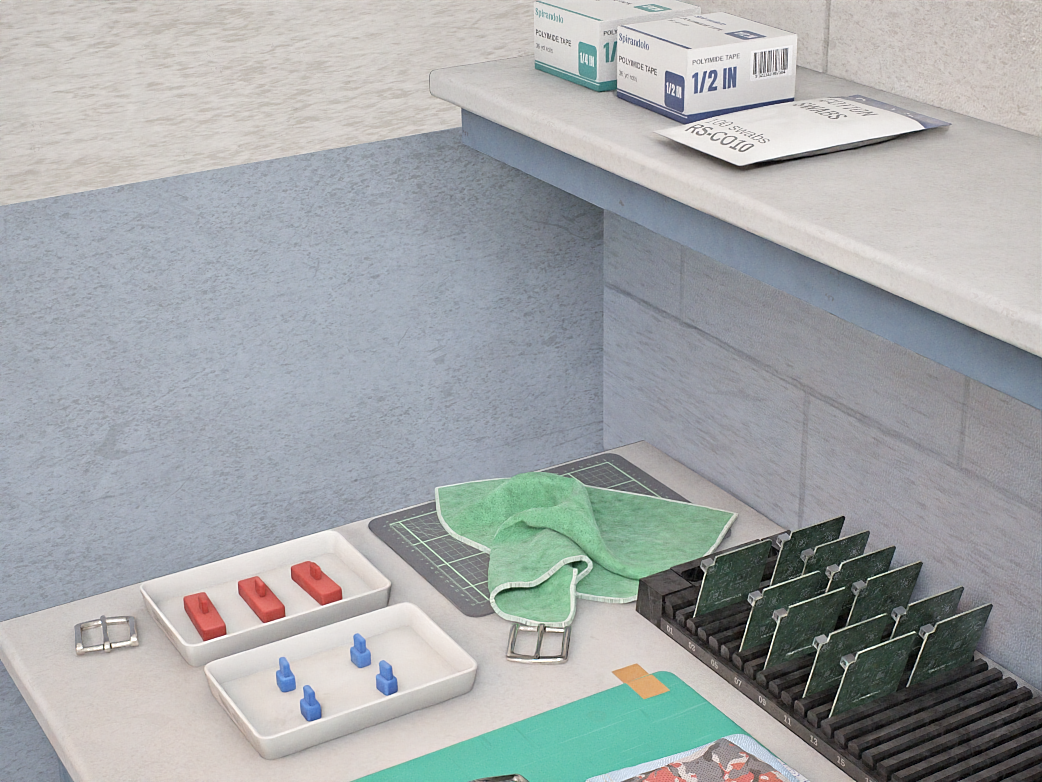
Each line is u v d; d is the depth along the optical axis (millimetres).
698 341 1789
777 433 1705
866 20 1463
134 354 1664
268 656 1496
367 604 1577
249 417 1752
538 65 1541
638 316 1878
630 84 1425
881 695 1400
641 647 1526
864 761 1335
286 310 1732
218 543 1784
